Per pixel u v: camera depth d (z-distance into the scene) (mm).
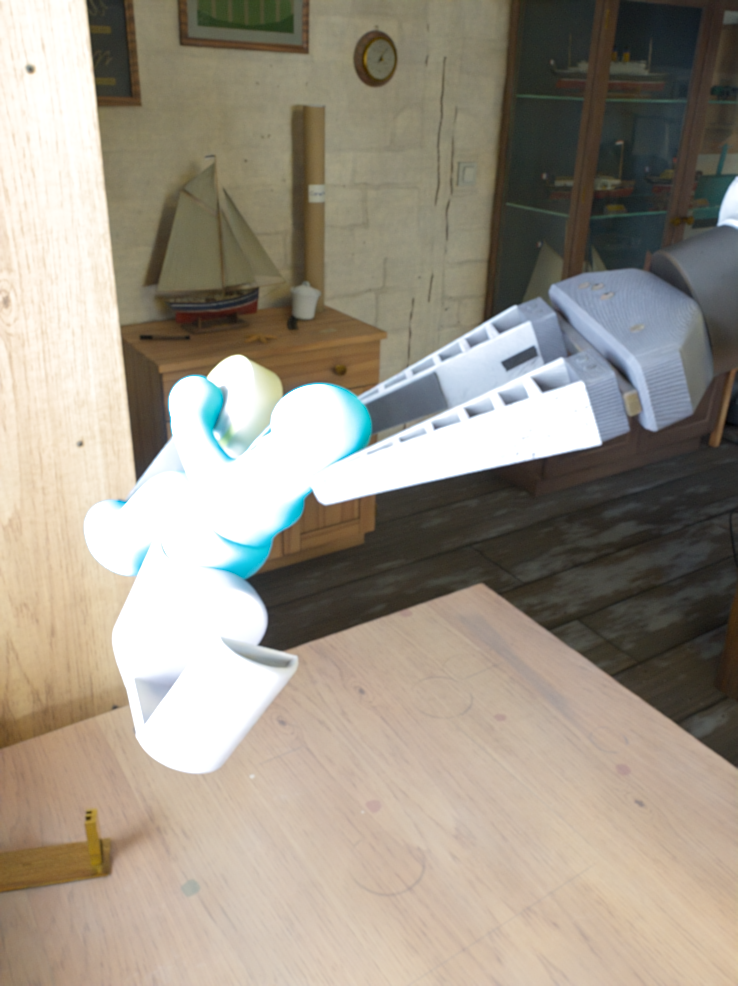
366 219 2887
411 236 3009
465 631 1035
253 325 2591
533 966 646
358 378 2598
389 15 2649
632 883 716
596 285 385
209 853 730
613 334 338
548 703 920
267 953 649
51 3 660
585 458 3306
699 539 3043
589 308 370
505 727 883
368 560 2841
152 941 655
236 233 2515
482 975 638
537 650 1005
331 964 642
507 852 740
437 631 1033
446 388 401
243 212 2641
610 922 682
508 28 2897
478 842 749
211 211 2586
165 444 2352
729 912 693
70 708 921
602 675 966
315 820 766
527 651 1002
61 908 678
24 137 686
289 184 2692
